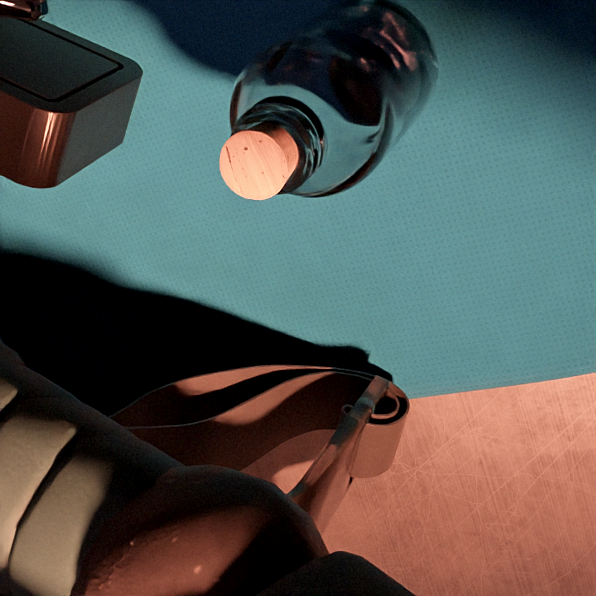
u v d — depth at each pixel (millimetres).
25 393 76
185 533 66
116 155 351
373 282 340
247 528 67
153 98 338
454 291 332
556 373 333
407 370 350
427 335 342
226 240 352
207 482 70
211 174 343
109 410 397
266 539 68
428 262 331
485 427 351
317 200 335
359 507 381
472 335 337
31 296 387
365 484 376
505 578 374
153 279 367
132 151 348
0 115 289
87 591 67
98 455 72
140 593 66
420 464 365
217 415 315
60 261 376
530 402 342
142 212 357
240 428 325
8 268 385
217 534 66
